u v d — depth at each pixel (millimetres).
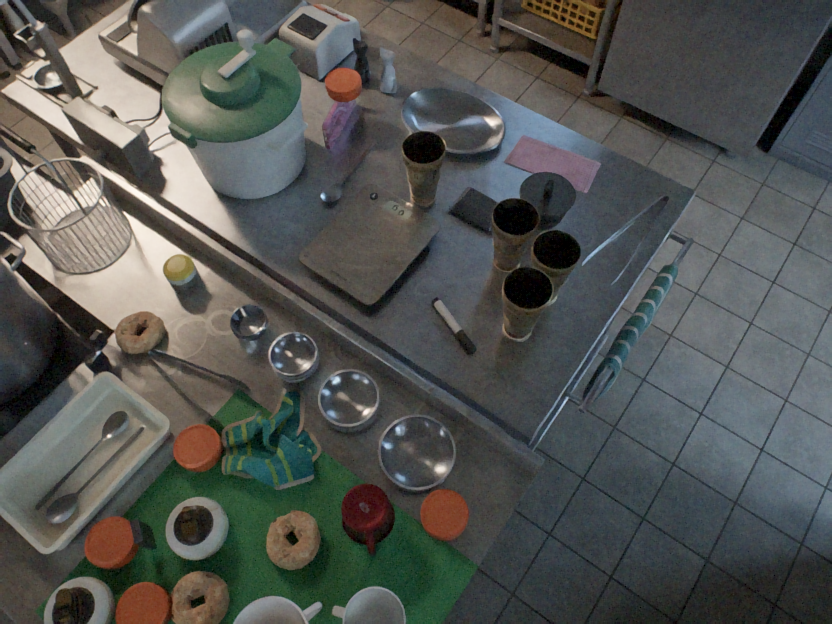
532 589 1885
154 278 1388
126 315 1347
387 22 3046
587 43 2702
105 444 1215
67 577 1108
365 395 1235
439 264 1398
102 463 1198
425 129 1580
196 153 1373
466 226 1445
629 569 1908
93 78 1675
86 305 1359
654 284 1393
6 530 1146
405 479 1173
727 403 2146
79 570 1113
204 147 1330
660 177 1505
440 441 1207
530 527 1966
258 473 1163
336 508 1158
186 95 1338
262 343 1314
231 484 1180
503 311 1249
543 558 1924
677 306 2320
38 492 1174
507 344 1307
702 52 2276
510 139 1564
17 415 1242
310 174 1519
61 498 1161
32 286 1377
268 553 1100
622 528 1963
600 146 1551
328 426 1230
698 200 2540
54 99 1630
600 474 2040
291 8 1680
